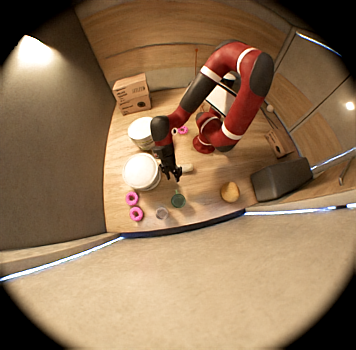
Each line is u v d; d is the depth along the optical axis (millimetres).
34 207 192
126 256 342
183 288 143
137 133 716
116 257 324
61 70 235
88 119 635
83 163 588
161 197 769
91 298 84
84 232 460
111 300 95
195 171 822
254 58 114
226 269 174
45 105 226
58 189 350
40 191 238
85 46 317
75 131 500
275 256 133
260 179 651
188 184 793
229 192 640
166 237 631
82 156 580
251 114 259
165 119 390
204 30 433
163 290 142
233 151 870
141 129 726
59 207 334
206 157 856
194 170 825
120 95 784
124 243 546
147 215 731
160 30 429
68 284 96
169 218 722
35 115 185
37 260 95
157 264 272
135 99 892
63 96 330
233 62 168
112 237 581
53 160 330
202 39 539
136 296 120
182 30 444
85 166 608
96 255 317
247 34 370
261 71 127
